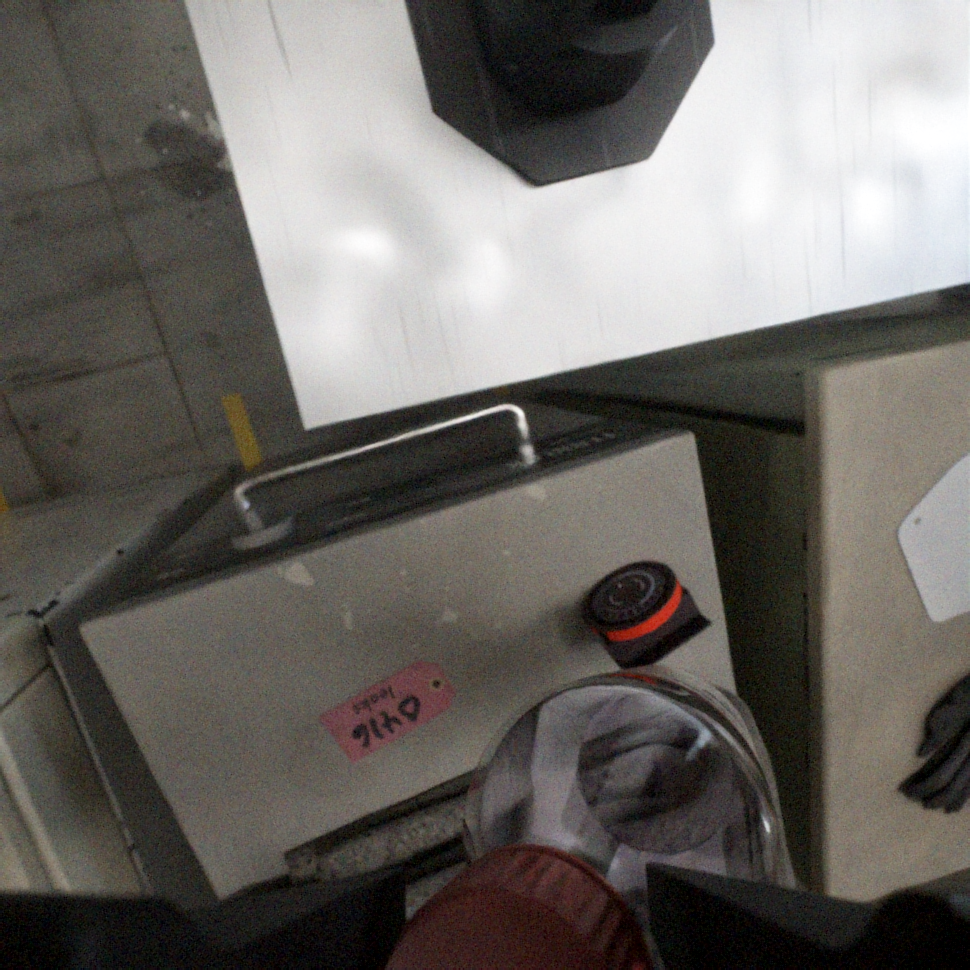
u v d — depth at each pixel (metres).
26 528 0.851
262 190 0.384
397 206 0.401
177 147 1.049
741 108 0.429
